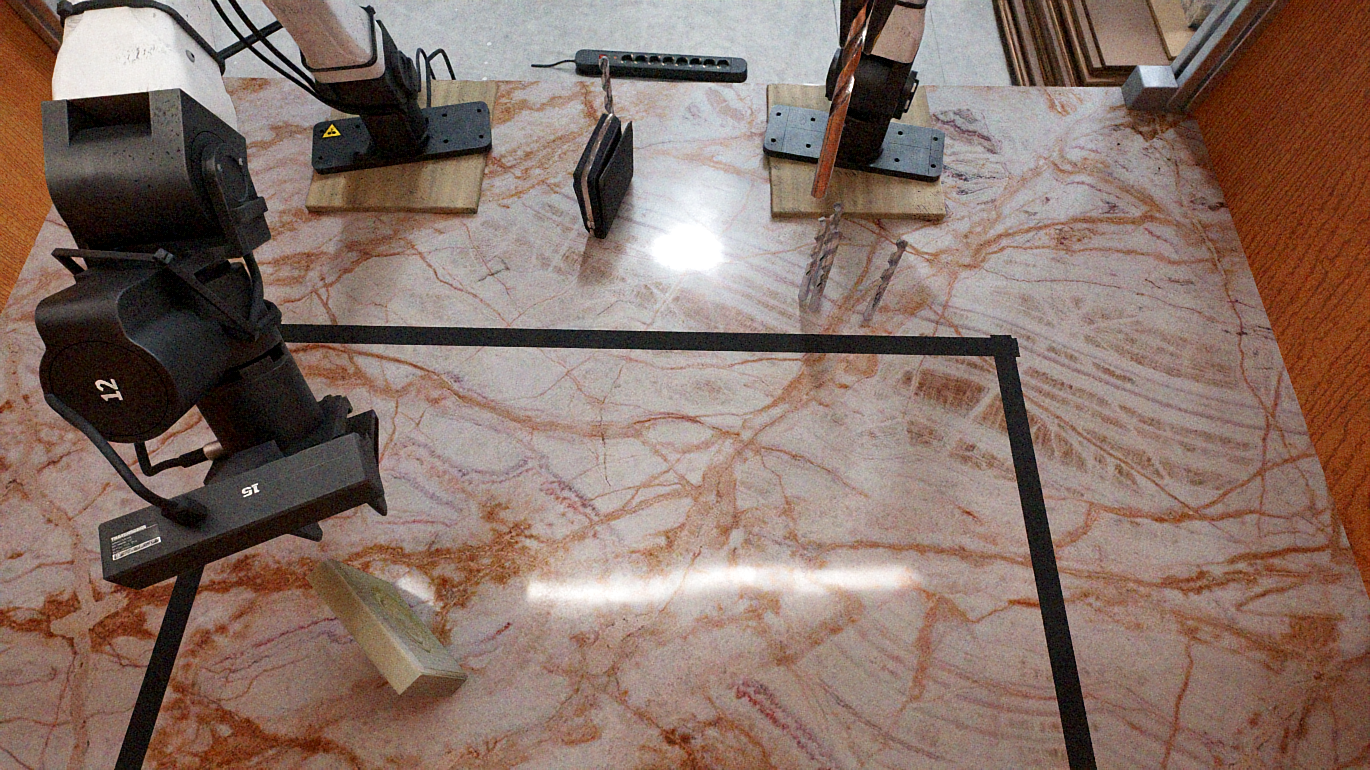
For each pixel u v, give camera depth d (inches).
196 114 14.25
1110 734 22.98
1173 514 25.89
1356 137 25.41
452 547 25.50
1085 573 25.05
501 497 26.24
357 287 29.93
